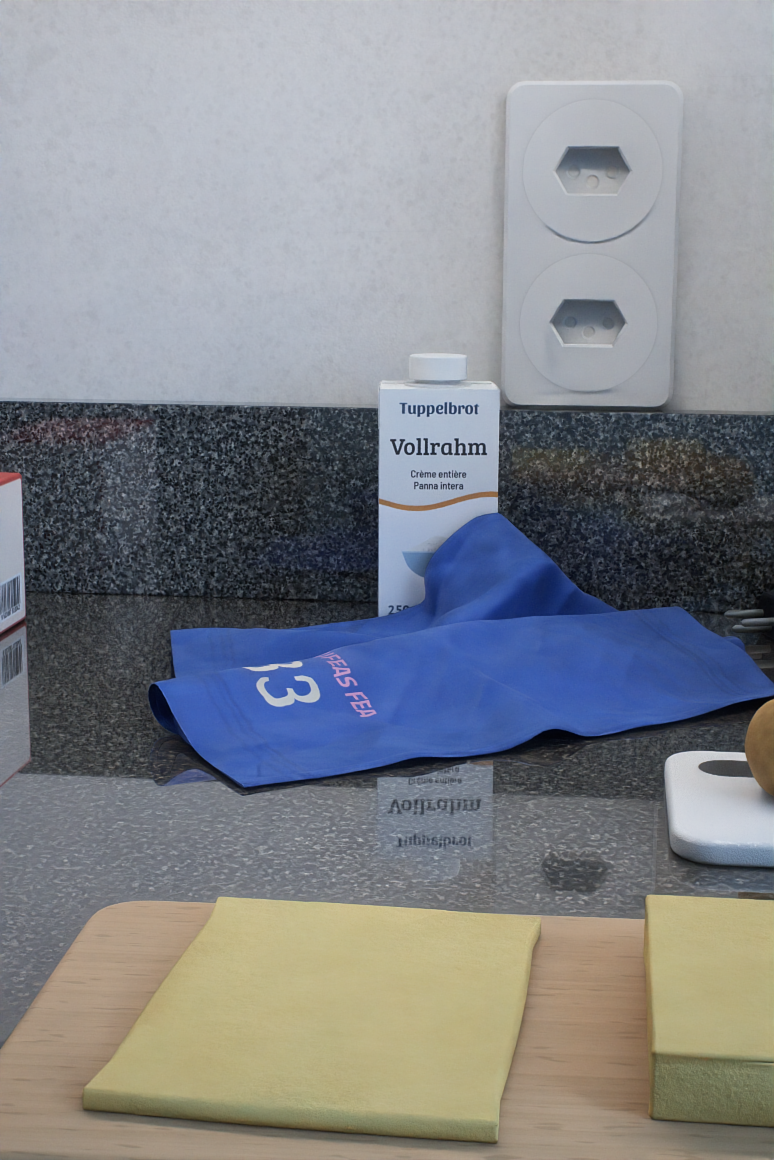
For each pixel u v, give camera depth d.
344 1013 0.404
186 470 0.931
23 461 0.941
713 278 0.901
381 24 0.897
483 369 0.923
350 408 0.915
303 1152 0.353
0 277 0.944
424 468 0.853
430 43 0.896
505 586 0.804
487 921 0.459
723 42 0.880
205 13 0.906
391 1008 0.407
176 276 0.933
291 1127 0.361
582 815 0.592
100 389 0.949
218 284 0.931
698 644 0.780
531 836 0.571
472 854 0.554
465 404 0.847
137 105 0.919
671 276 0.894
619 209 0.890
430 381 0.857
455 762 0.650
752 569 0.906
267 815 0.589
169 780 0.626
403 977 0.424
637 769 0.643
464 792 0.615
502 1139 0.359
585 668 0.735
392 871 0.538
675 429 0.897
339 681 0.704
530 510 0.914
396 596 0.864
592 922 0.472
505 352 0.911
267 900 0.472
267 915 0.462
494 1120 0.356
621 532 0.910
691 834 0.549
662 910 0.437
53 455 0.938
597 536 0.912
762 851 0.541
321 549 0.930
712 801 0.581
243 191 0.921
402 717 0.691
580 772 0.639
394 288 0.921
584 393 0.910
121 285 0.937
